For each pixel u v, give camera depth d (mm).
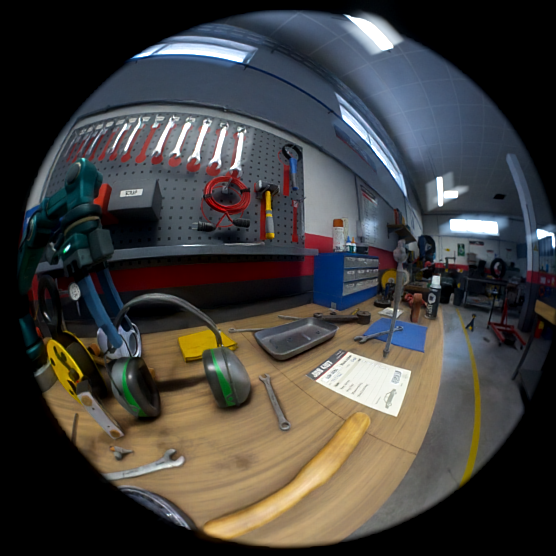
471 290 2336
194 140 379
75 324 162
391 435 112
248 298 668
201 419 154
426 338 365
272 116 587
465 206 3231
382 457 80
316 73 720
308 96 714
